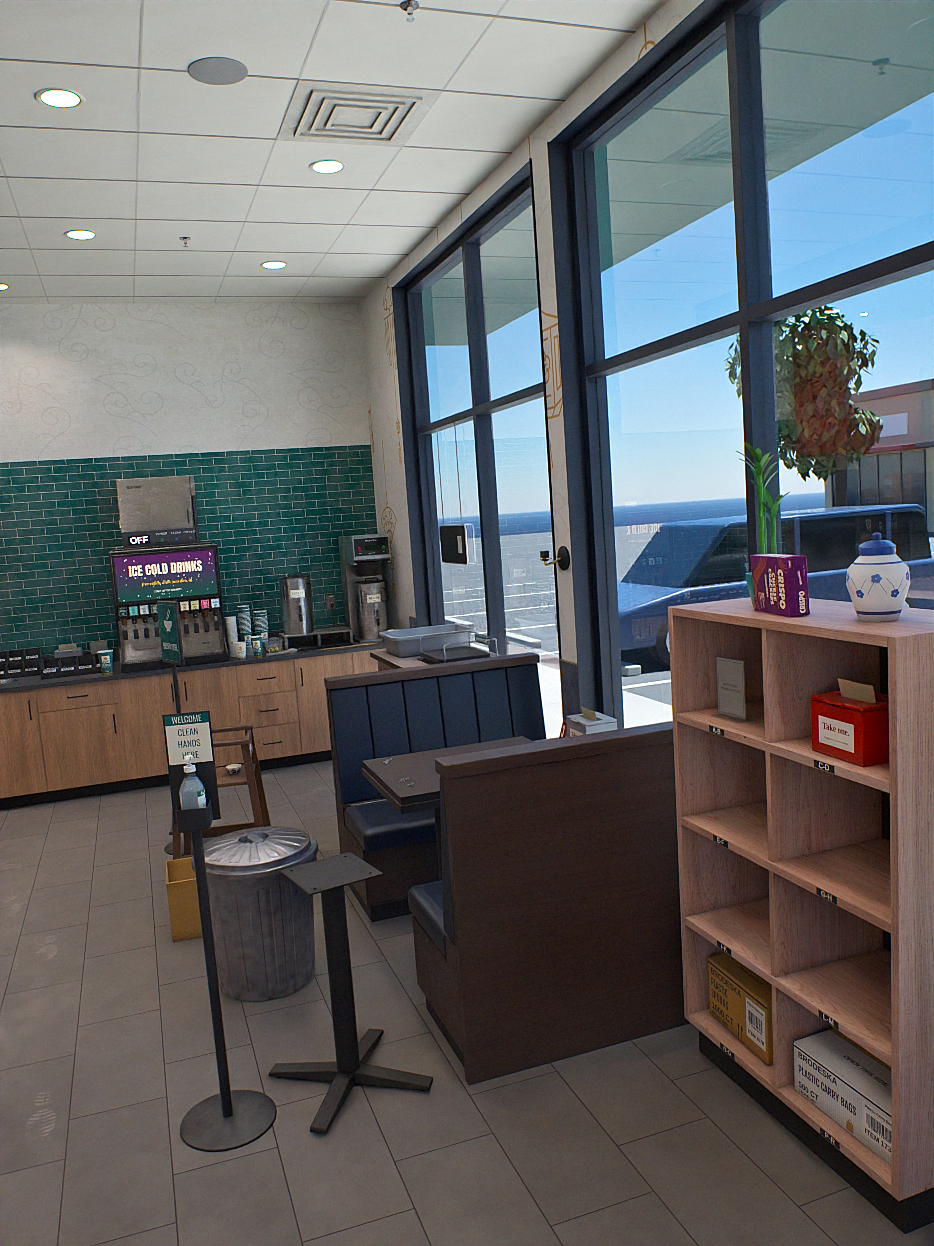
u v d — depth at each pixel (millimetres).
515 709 4889
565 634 4669
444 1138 2765
